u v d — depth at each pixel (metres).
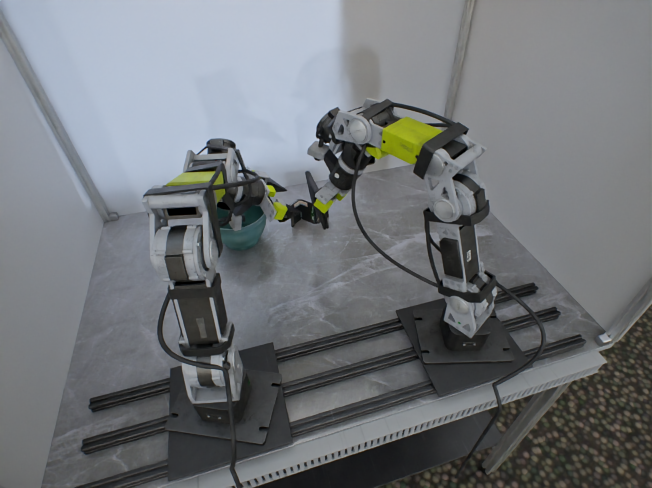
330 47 1.003
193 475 0.634
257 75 0.996
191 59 0.928
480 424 1.349
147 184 1.106
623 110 0.693
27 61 0.832
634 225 0.717
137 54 0.888
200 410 0.637
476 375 0.731
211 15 0.880
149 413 0.710
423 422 0.696
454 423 1.353
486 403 0.741
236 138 1.093
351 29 0.989
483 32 1.009
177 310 0.556
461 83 1.149
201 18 0.878
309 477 1.233
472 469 1.451
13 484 0.565
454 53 1.114
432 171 0.577
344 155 0.706
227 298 0.909
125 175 1.070
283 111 1.080
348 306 0.888
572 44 0.764
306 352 0.791
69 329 0.811
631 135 0.688
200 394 0.632
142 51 0.887
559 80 0.812
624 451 1.490
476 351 0.758
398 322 0.834
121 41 0.863
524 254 1.007
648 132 0.658
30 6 0.779
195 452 0.635
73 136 0.964
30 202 0.766
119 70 0.899
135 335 0.836
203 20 0.882
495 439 1.312
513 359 0.745
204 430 0.653
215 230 0.529
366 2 0.957
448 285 0.686
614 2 0.668
